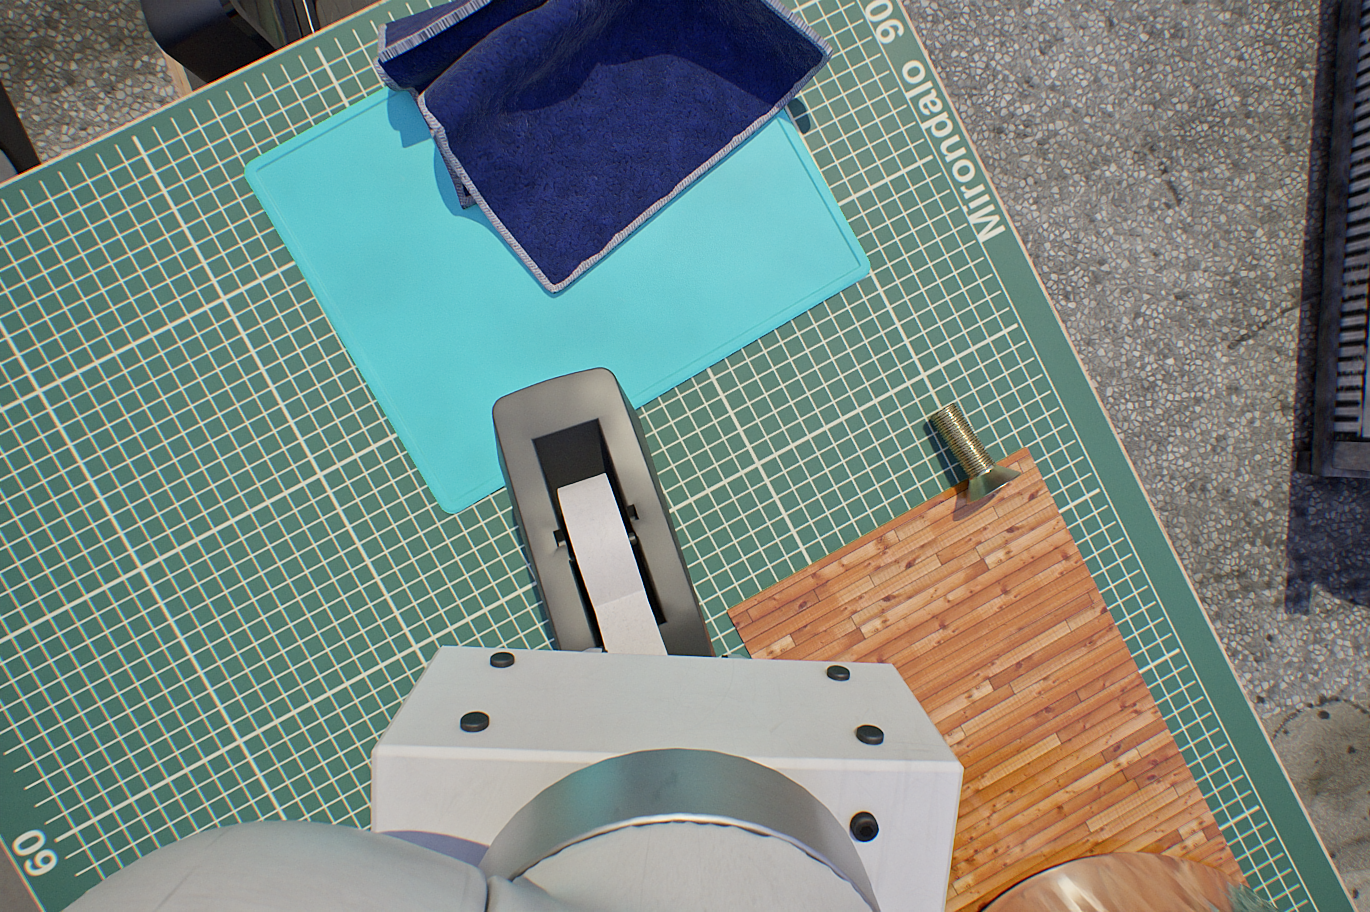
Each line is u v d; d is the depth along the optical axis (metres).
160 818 0.373
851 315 0.394
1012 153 1.229
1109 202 1.242
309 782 0.378
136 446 0.369
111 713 0.371
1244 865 0.414
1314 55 1.262
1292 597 1.276
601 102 0.377
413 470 0.379
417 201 0.376
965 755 0.400
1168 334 1.253
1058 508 0.403
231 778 0.375
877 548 0.395
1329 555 1.279
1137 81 1.242
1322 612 1.280
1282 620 1.275
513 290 0.380
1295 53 1.260
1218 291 1.258
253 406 0.373
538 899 0.091
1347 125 1.213
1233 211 1.257
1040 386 0.401
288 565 0.376
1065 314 1.240
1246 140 1.257
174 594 0.372
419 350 0.377
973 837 0.401
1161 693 0.409
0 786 0.368
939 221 0.396
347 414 0.376
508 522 0.383
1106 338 1.245
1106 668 0.405
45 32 1.121
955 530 0.397
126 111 1.131
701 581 0.390
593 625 0.290
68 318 0.366
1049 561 0.401
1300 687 1.280
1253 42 1.254
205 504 0.372
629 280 0.384
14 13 1.118
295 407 0.375
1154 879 0.377
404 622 0.380
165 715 0.373
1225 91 1.253
